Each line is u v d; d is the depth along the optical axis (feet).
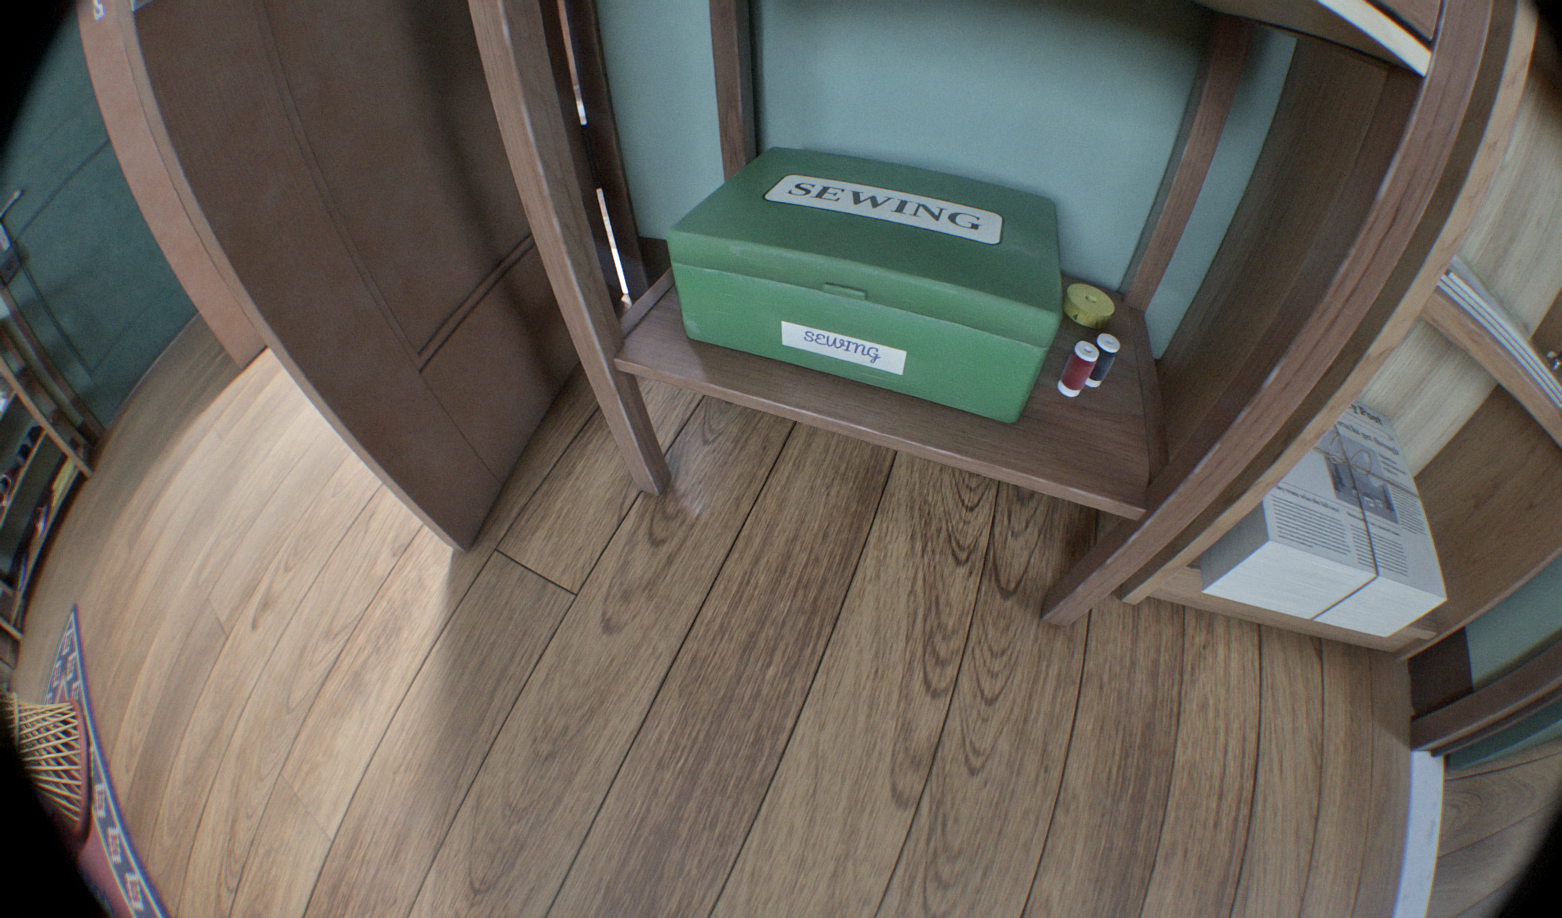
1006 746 1.227
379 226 1.030
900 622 1.497
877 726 1.293
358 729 1.131
